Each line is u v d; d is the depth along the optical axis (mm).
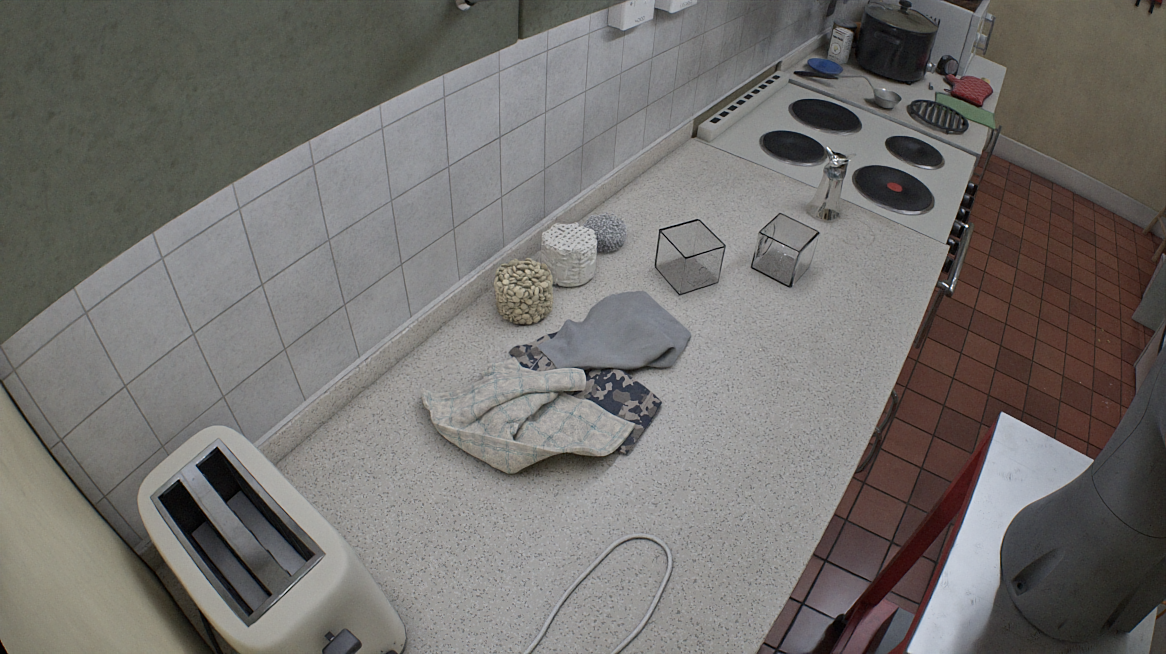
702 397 917
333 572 469
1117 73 3034
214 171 247
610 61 1078
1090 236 3155
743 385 941
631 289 1073
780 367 975
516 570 688
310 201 661
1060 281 2788
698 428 875
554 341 958
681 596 686
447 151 832
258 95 253
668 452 840
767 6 1566
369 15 289
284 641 414
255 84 248
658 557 723
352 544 676
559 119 1025
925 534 1150
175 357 555
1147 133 3082
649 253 1149
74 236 188
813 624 1518
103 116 184
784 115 1648
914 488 1870
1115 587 608
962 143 1660
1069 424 2101
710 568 717
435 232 877
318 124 292
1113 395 2231
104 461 490
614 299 1037
